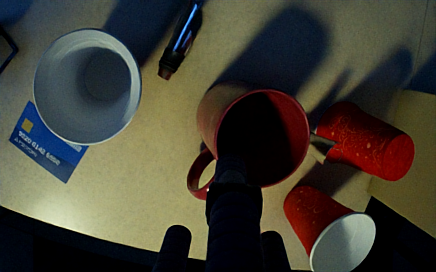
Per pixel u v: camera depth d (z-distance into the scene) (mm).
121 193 324
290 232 386
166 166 328
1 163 283
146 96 307
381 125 282
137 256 1158
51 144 293
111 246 1124
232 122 329
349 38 341
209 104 276
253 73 325
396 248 1119
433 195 286
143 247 345
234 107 326
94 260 1122
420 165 318
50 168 299
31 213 305
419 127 333
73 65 242
